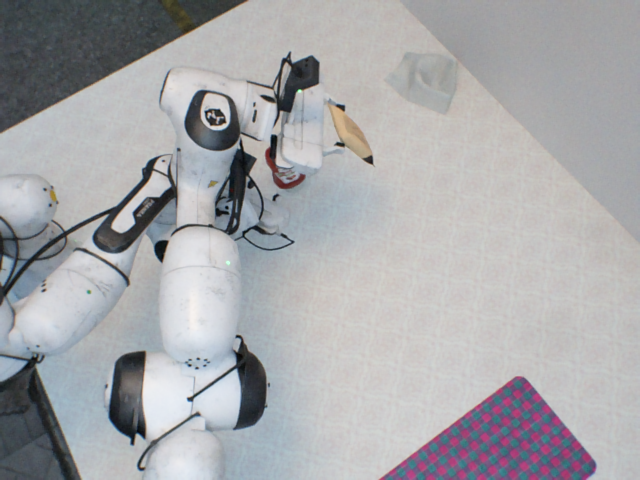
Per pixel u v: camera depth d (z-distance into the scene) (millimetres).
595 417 1137
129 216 940
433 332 1232
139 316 1308
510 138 1406
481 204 1342
